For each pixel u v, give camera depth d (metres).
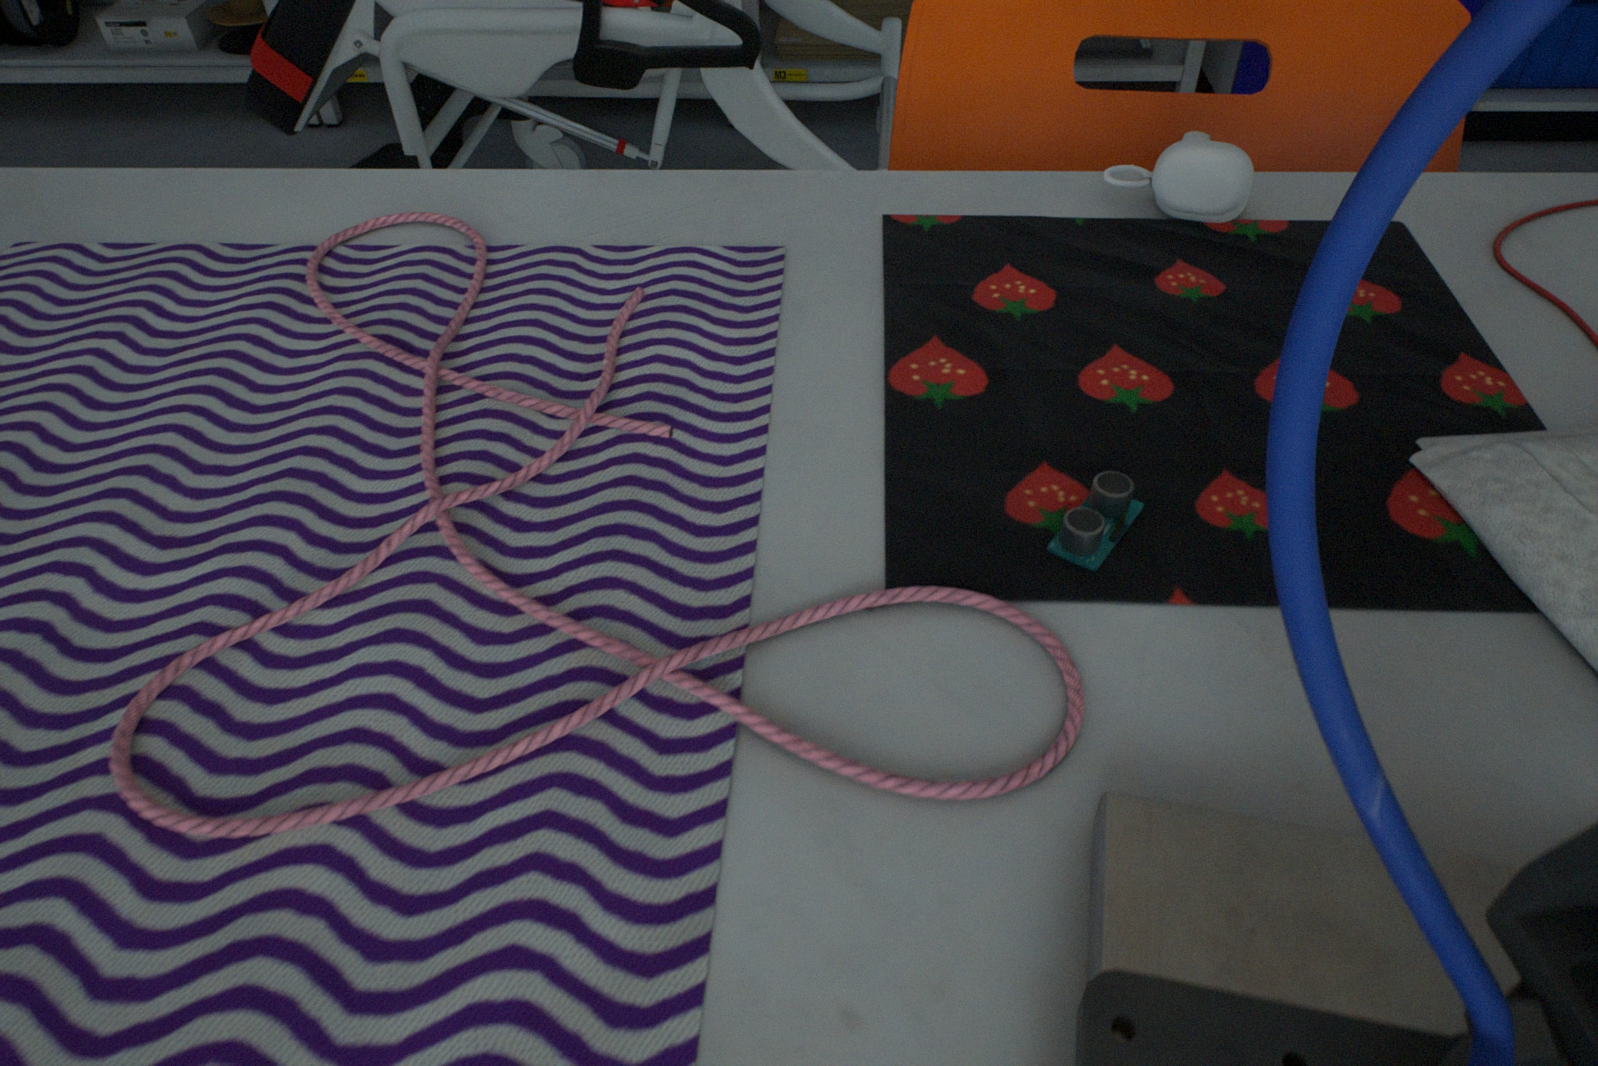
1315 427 0.162
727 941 0.316
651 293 0.569
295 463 0.476
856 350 0.530
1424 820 0.339
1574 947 0.206
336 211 0.646
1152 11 0.786
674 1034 0.296
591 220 0.631
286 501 0.458
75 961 0.315
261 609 0.414
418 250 0.607
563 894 0.327
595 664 0.391
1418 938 0.293
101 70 2.501
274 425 0.496
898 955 0.312
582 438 0.484
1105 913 0.300
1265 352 0.519
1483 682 0.377
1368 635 0.393
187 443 0.488
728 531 0.439
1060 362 0.516
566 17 1.524
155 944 0.318
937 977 0.307
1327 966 0.288
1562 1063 0.200
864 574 0.421
